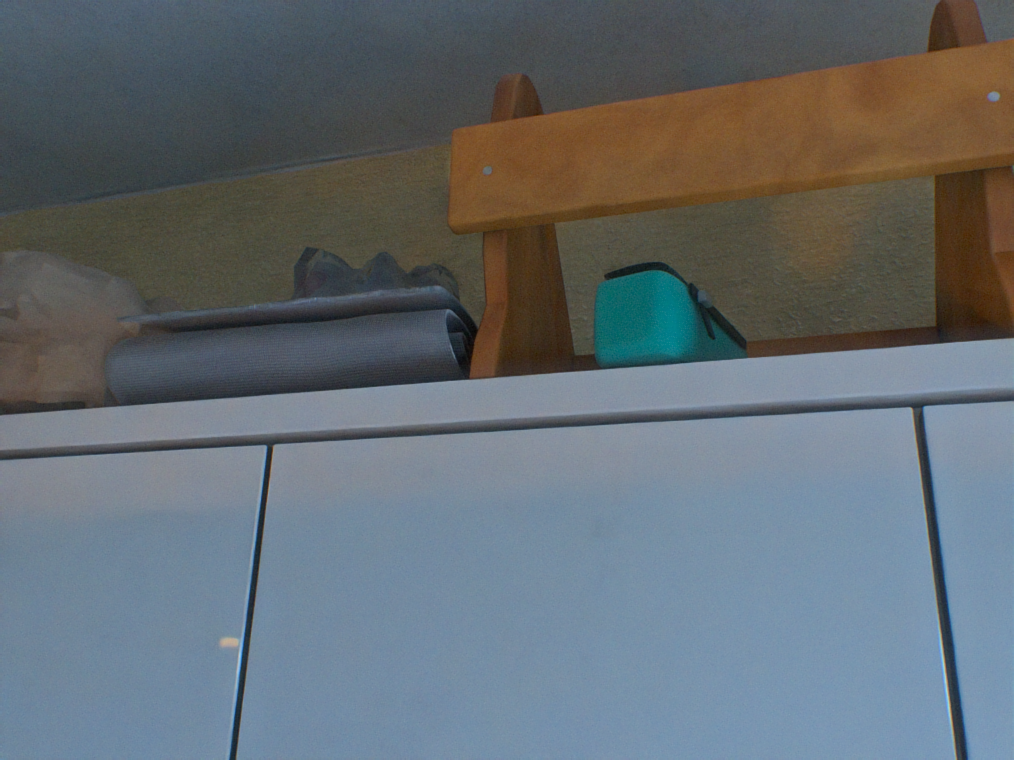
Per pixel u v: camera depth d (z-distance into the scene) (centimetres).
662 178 57.9
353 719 52.8
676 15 86.8
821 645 46.7
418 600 54.0
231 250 111.3
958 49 54.8
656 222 95.2
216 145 109.6
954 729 45.6
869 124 54.9
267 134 107.1
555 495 53.6
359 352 60.8
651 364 54.7
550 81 96.5
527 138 62.1
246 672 55.8
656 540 51.0
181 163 113.5
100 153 112.0
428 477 56.5
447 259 101.4
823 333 86.0
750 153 56.7
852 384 50.2
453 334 62.1
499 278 62.1
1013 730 43.1
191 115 104.1
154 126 106.4
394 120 103.8
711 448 51.8
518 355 63.0
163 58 95.0
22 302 73.7
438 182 105.3
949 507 47.1
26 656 60.9
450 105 100.9
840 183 55.4
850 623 46.7
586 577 51.5
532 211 60.1
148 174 116.2
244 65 95.7
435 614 53.4
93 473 64.3
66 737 58.0
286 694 54.5
